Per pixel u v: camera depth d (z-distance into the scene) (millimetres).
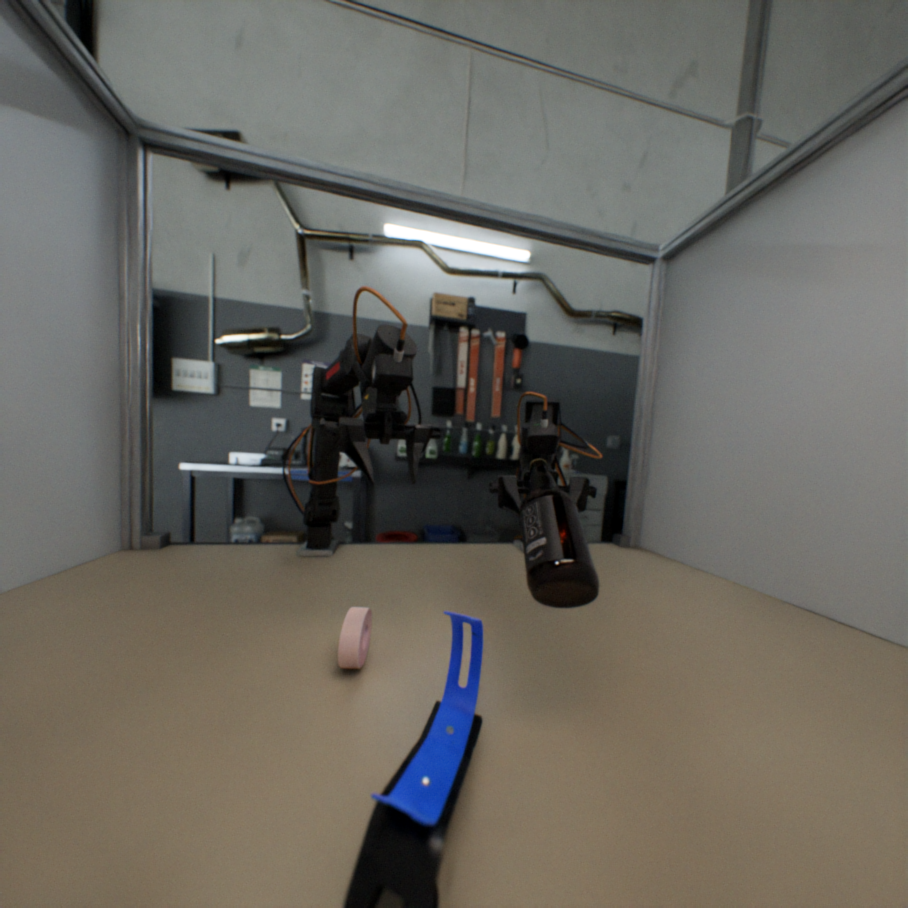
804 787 254
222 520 2128
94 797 218
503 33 2229
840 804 243
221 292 2025
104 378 637
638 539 989
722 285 777
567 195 2407
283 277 2085
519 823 217
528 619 497
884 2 2822
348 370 460
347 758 256
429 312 2266
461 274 2188
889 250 514
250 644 394
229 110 1958
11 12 461
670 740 291
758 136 2666
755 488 687
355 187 742
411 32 2117
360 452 361
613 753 274
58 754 245
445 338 2316
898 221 507
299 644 400
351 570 657
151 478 727
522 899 180
